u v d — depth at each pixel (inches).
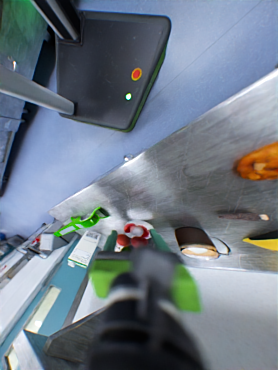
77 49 21.12
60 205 19.96
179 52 23.17
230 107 6.36
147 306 2.68
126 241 9.77
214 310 11.82
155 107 29.98
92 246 19.86
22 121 43.09
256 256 12.97
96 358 2.38
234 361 9.10
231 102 6.23
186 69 24.32
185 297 3.89
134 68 20.49
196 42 21.83
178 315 3.17
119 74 21.59
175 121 30.62
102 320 3.08
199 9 19.65
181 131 7.76
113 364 2.20
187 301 3.89
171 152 8.82
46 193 76.36
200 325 11.52
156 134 33.98
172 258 2.57
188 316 12.49
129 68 20.68
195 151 8.28
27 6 19.22
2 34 20.27
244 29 19.59
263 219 10.12
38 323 56.22
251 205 9.62
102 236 23.14
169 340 2.40
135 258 2.83
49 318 38.60
